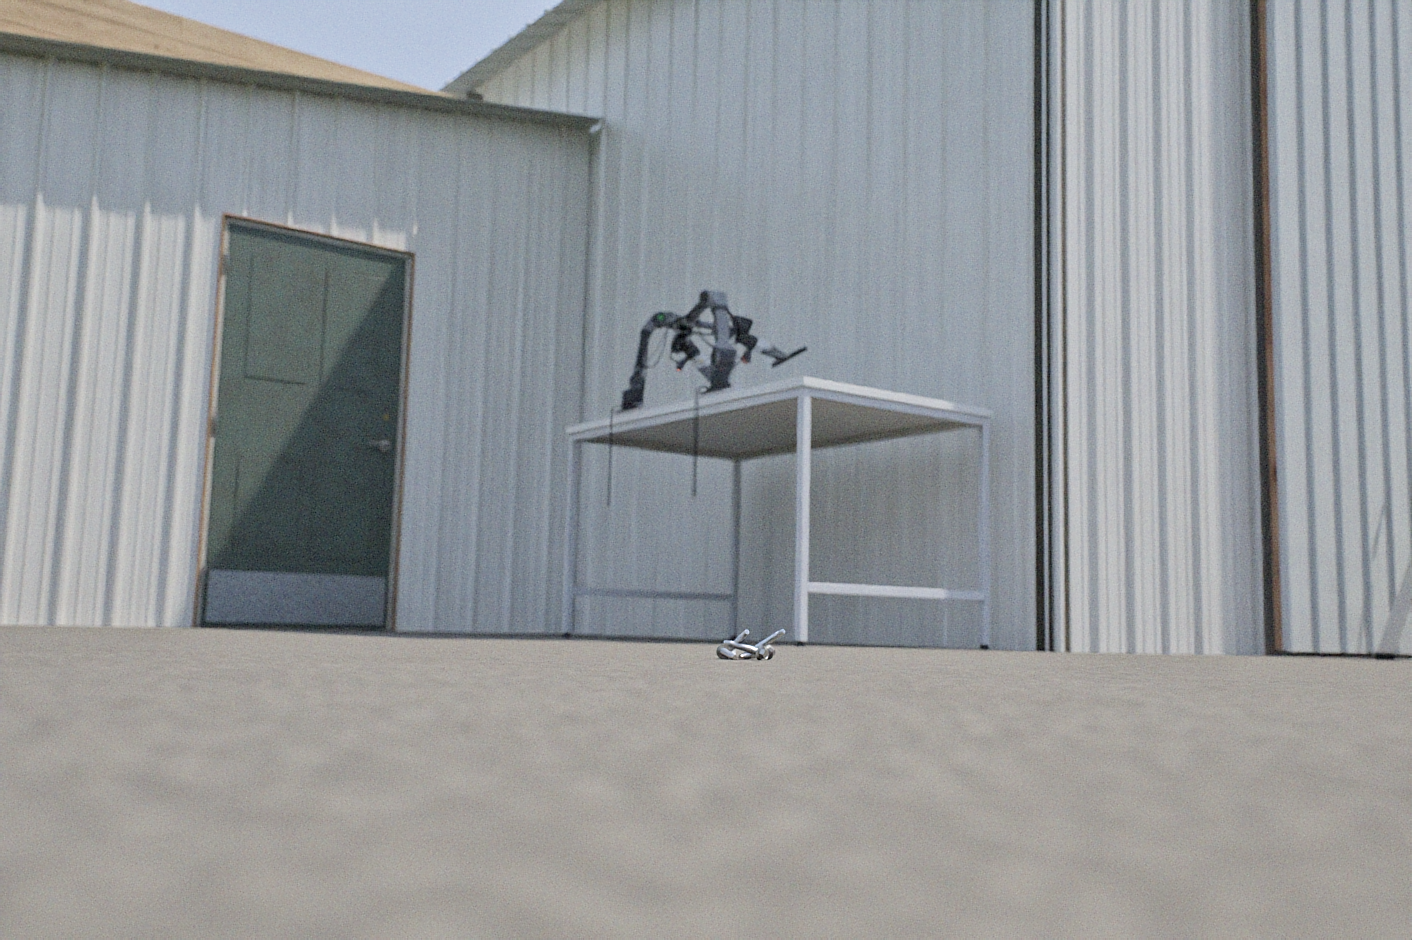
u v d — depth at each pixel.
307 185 6.822
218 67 6.473
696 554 6.670
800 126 6.292
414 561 7.002
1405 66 6.657
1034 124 5.142
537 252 7.632
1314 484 5.760
